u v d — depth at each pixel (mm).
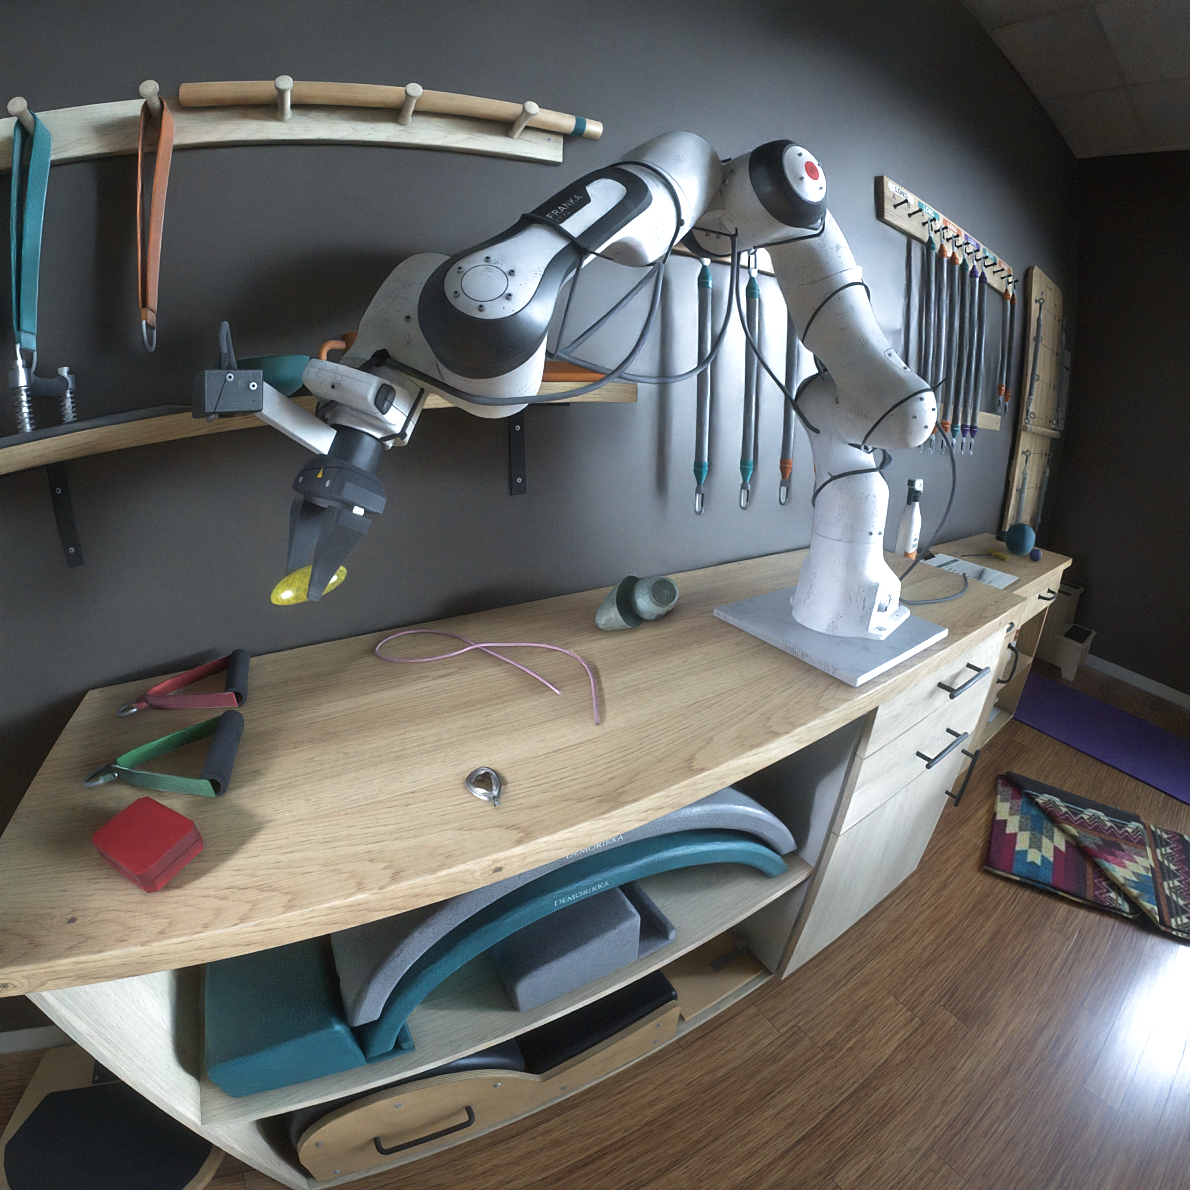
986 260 1351
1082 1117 544
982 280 1316
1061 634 2253
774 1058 842
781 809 910
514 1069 662
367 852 385
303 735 530
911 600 922
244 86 409
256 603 695
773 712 590
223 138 445
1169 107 1019
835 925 1016
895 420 584
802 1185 584
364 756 505
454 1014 594
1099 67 1011
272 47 429
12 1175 325
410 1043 525
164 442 561
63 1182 365
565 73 635
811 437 736
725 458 1055
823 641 732
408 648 741
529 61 602
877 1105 704
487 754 520
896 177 1062
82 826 346
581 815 441
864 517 695
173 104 391
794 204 457
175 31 352
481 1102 626
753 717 582
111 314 467
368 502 393
